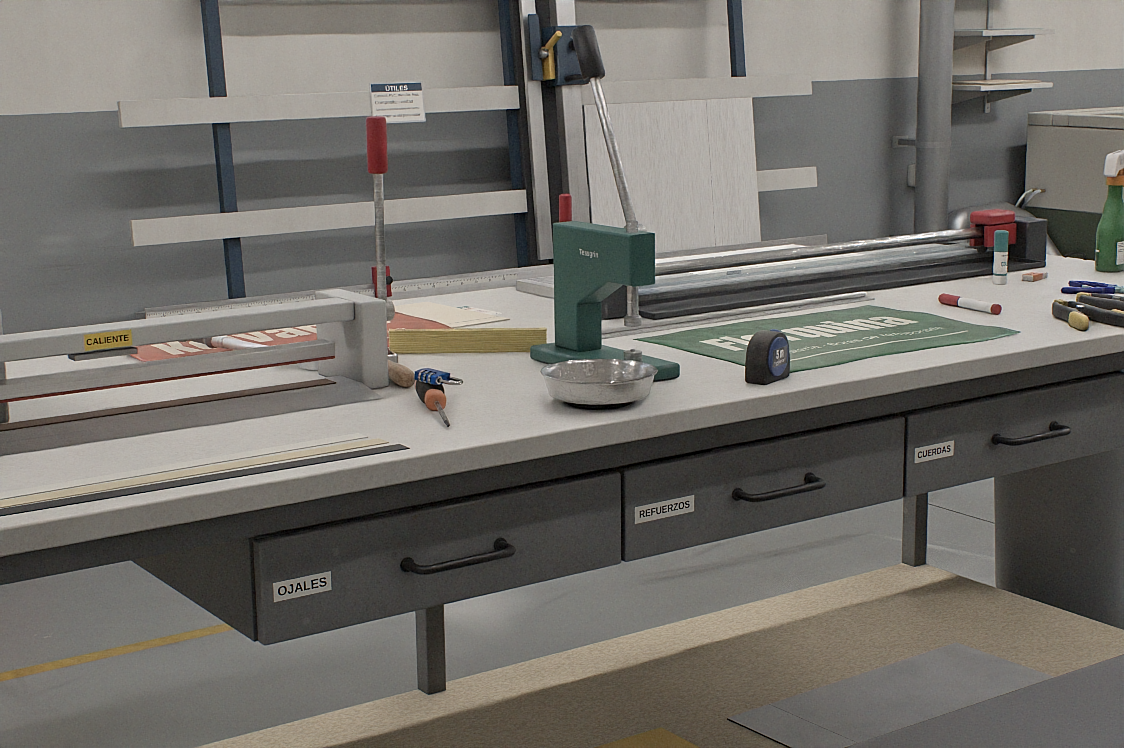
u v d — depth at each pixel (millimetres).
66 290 4835
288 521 1931
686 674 3248
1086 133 6605
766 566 4459
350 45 5214
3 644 3970
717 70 6032
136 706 3599
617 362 2293
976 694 3126
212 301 4799
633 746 2922
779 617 3549
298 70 5130
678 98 5724
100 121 4815
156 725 3500
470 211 5295
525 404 2228
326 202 5251
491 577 2086
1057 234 6777
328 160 5233
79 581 4413
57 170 4767
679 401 2233
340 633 4012
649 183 5669
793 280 3155
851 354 2520
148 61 4866
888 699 3109
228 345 2571
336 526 1957
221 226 4840
